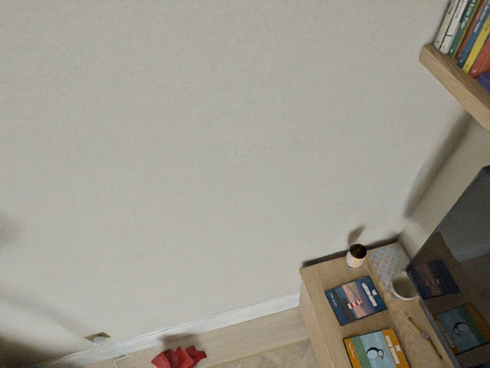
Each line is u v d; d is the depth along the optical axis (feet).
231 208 3.174
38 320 4.105
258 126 2.418
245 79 2.076
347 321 4.065
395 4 1.922
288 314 6.078
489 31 1.764
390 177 3.428
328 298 4.242
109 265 3.467
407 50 2.202
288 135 2.568
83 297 3.904
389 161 3.190
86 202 2.616
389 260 4.496
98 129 2.106
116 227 2.972
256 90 2.162
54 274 3.347
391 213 4.111
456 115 2.877
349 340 3.942
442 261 3.037
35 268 3.179
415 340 3.926
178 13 1.675
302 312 5.682
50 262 3.159
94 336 4.958
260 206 3.268
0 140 1.999
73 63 1.744
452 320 3.112
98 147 2.218
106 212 2.773
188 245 3.532
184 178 2.671
